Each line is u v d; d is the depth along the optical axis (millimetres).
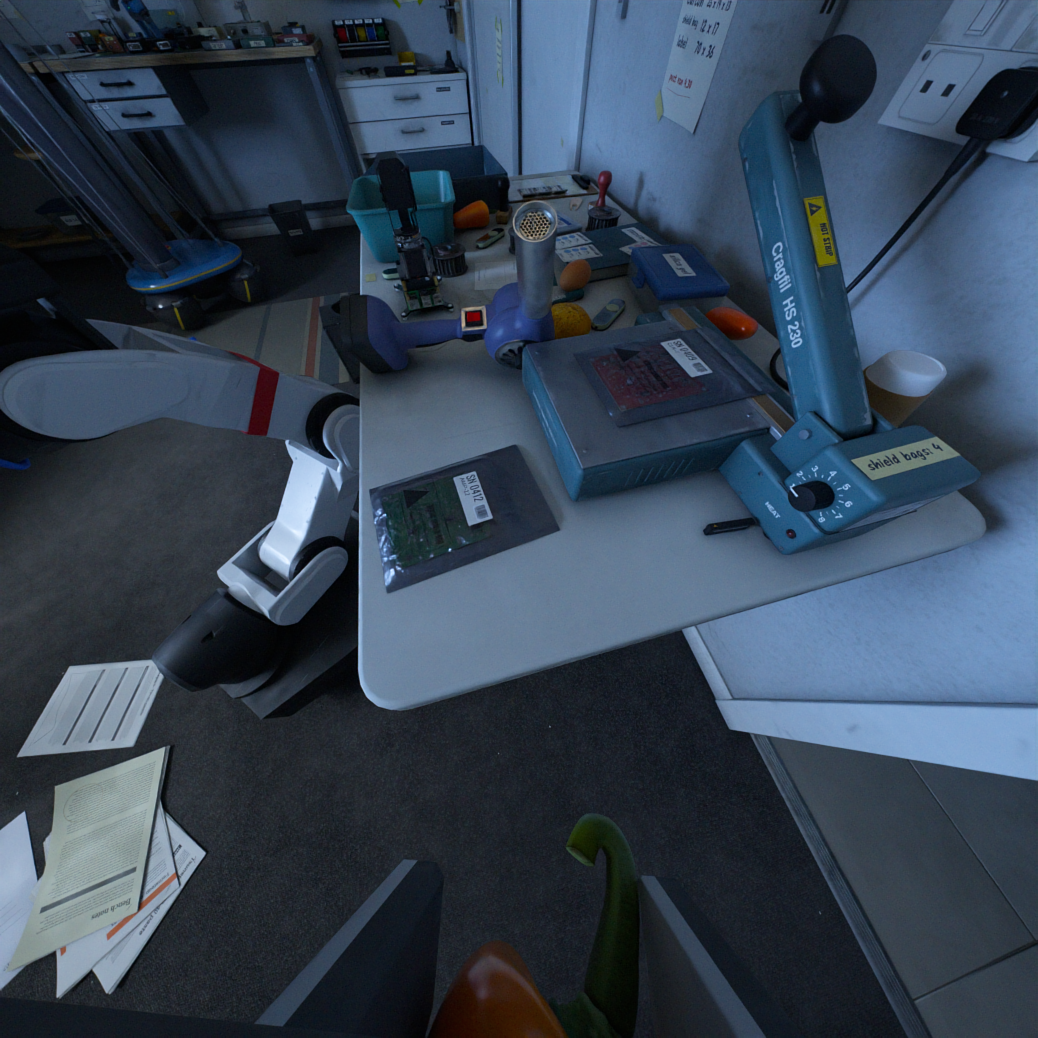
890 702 455
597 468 279
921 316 348
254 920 670
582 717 842
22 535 1166
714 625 814
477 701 866
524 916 665
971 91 279
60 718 866
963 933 641
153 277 1622
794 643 596
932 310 339
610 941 57
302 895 687
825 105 209
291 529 737
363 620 272
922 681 419
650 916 57
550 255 268
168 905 681
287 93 2051
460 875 697
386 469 357
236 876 704
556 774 783
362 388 430
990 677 358
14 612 1019
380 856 715
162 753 813
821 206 239
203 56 1553
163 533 1158
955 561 364
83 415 348
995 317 302
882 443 228
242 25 1658
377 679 248
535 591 282
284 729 842
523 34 1246
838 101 206
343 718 852
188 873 705
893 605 431
